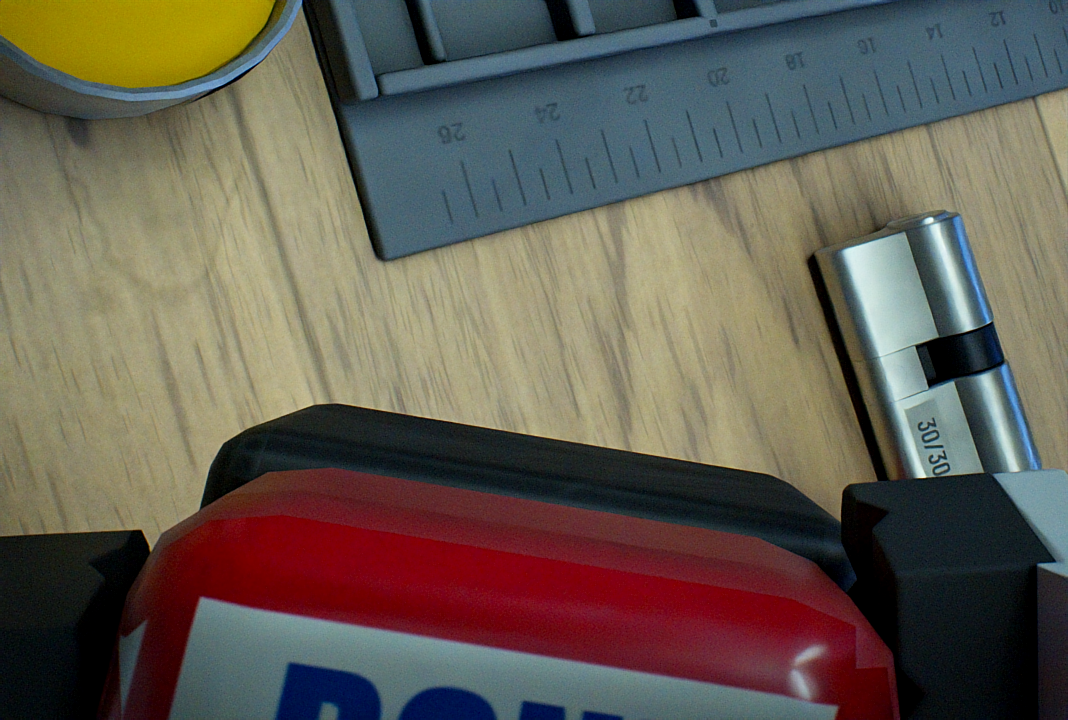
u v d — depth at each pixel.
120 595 0.105
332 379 0.273
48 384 0.249
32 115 0.255
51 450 0.247
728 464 0.312
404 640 0.087
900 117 0.349
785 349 0.325
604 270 0.306
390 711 0.086
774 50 0.333
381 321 0.280
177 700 0.086
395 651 0.086
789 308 0.327
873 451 0.332
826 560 0.117
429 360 0.283
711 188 0.322
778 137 0.330
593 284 0.304
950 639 0.097
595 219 0.307
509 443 0.139
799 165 0.335
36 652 0.094
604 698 0.086
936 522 0.103
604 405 0.300
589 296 0.303
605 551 0.093
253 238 0.270
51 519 0.245
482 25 0.298
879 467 0.332
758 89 0.329
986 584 0.096
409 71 0.280
